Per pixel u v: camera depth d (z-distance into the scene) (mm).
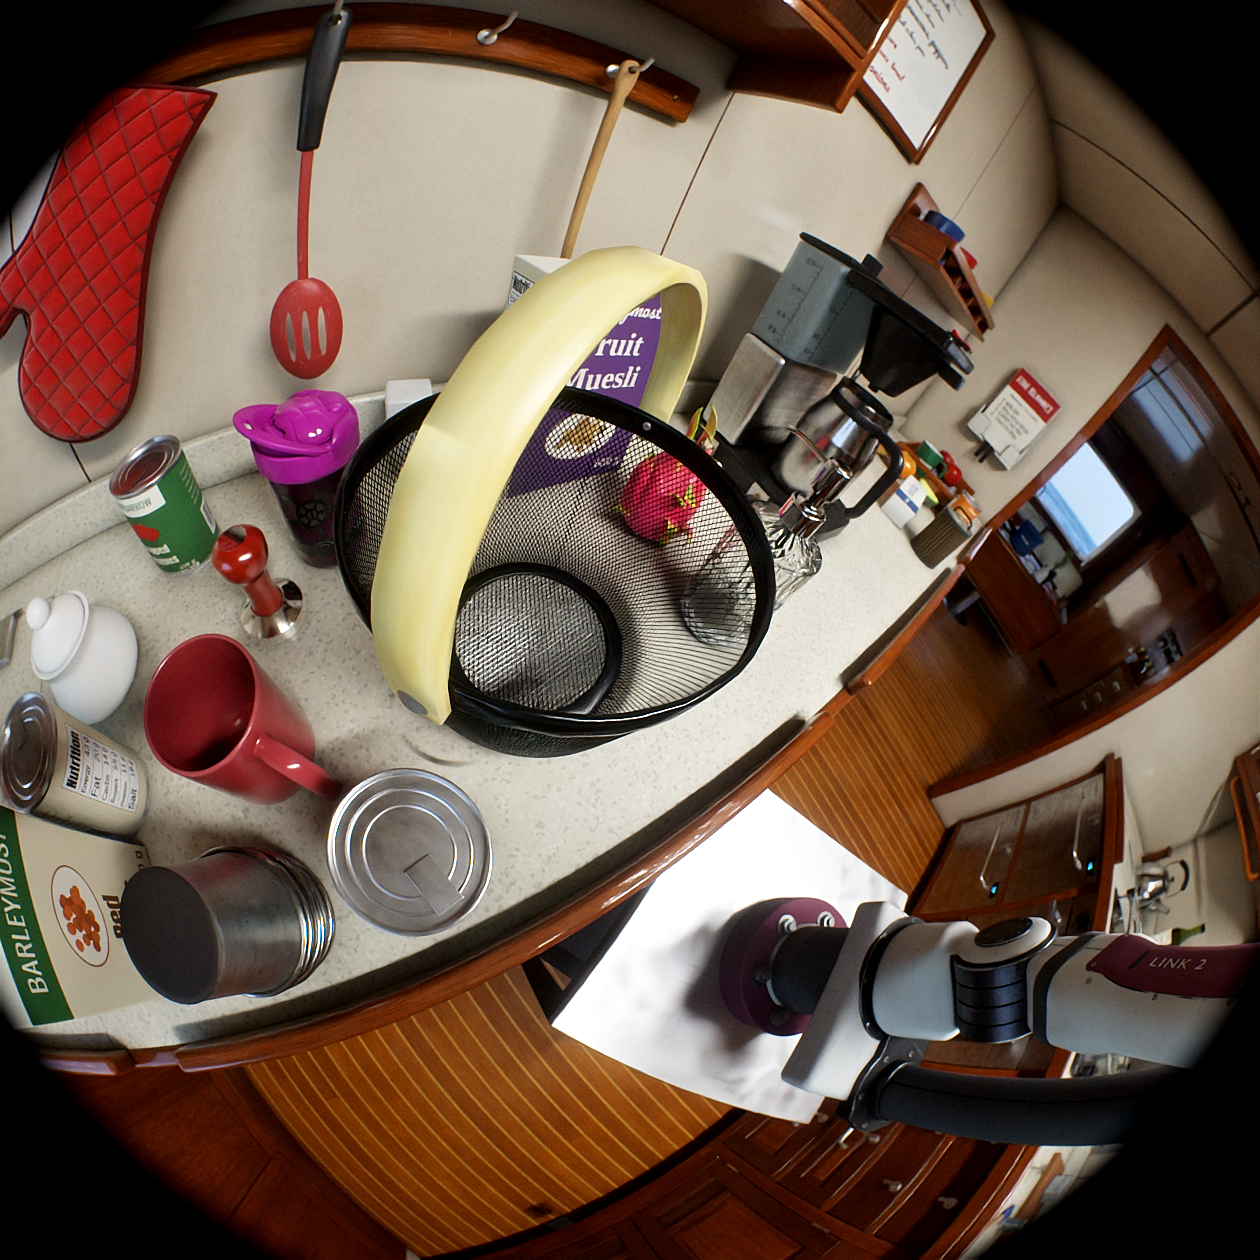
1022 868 830
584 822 276
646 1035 294
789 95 164
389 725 266
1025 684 2542
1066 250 458
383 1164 331
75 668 123
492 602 347
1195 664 471
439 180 213
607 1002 307
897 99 191
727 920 388
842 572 555
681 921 375
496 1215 300
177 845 156
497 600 350
